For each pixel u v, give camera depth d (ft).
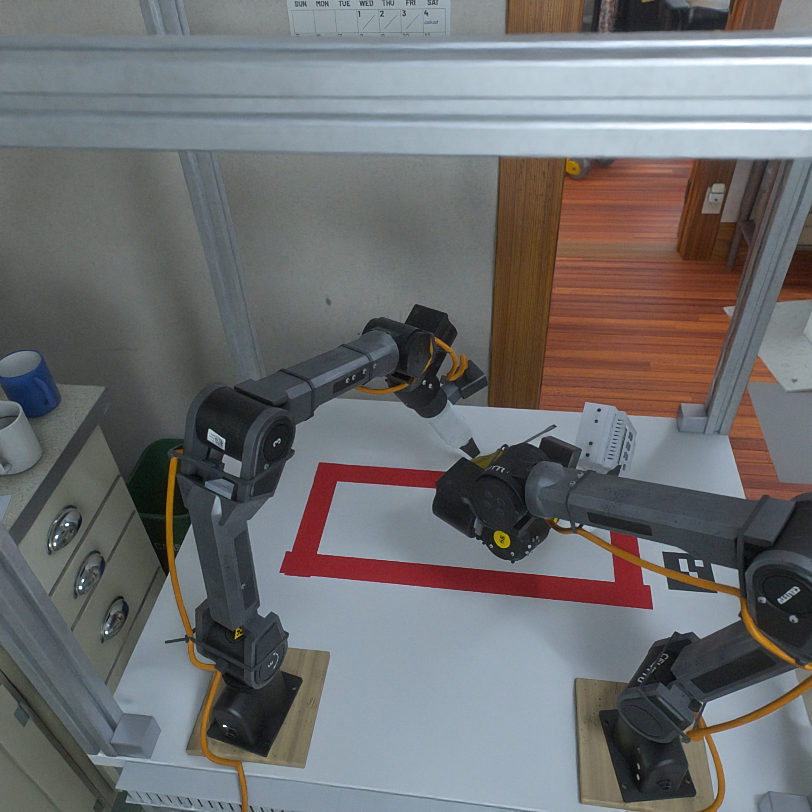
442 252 5.040
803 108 0.990
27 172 5.038
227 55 1.043
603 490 2.127
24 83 1.081
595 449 3.001
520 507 2.319
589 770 2.698
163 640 3.218
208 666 2.593
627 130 1.009
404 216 4.894
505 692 2.976
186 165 3.368
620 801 2.616
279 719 2.870
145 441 6.754
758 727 2.835
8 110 1.142
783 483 7.596
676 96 0.972
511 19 3.969
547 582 3.359
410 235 4.984
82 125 1.112
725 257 10.825
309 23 4.146
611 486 2.130
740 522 1.826
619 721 2.671
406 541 3.567
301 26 4.161
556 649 3.108
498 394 5.753
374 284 5.285
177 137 1.104
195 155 3.361
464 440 3.307
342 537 3.602
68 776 4.487
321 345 5.727
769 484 7.593
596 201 12.483
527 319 5.246
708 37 1.010
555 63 0.967
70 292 5.692
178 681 3.071
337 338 5.660
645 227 11.739
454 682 3.016
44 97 1.122
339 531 3.631
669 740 2.392
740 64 0.937
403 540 3.573
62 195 5.123
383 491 3.817
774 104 0.991
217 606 2.470
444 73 0.991
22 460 3.898
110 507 4.784
